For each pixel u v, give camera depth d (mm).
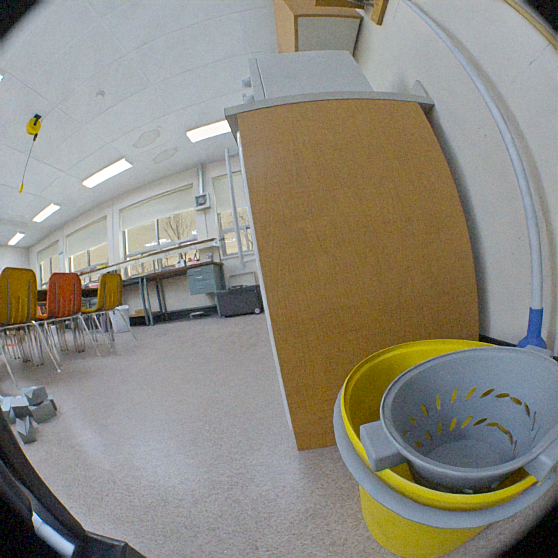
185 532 165
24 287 829
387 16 366
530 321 201
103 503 164
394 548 89
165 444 463
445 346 325
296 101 461
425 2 186
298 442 430
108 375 1032
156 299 3965
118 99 1706
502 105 218
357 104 455
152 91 1837
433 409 213
